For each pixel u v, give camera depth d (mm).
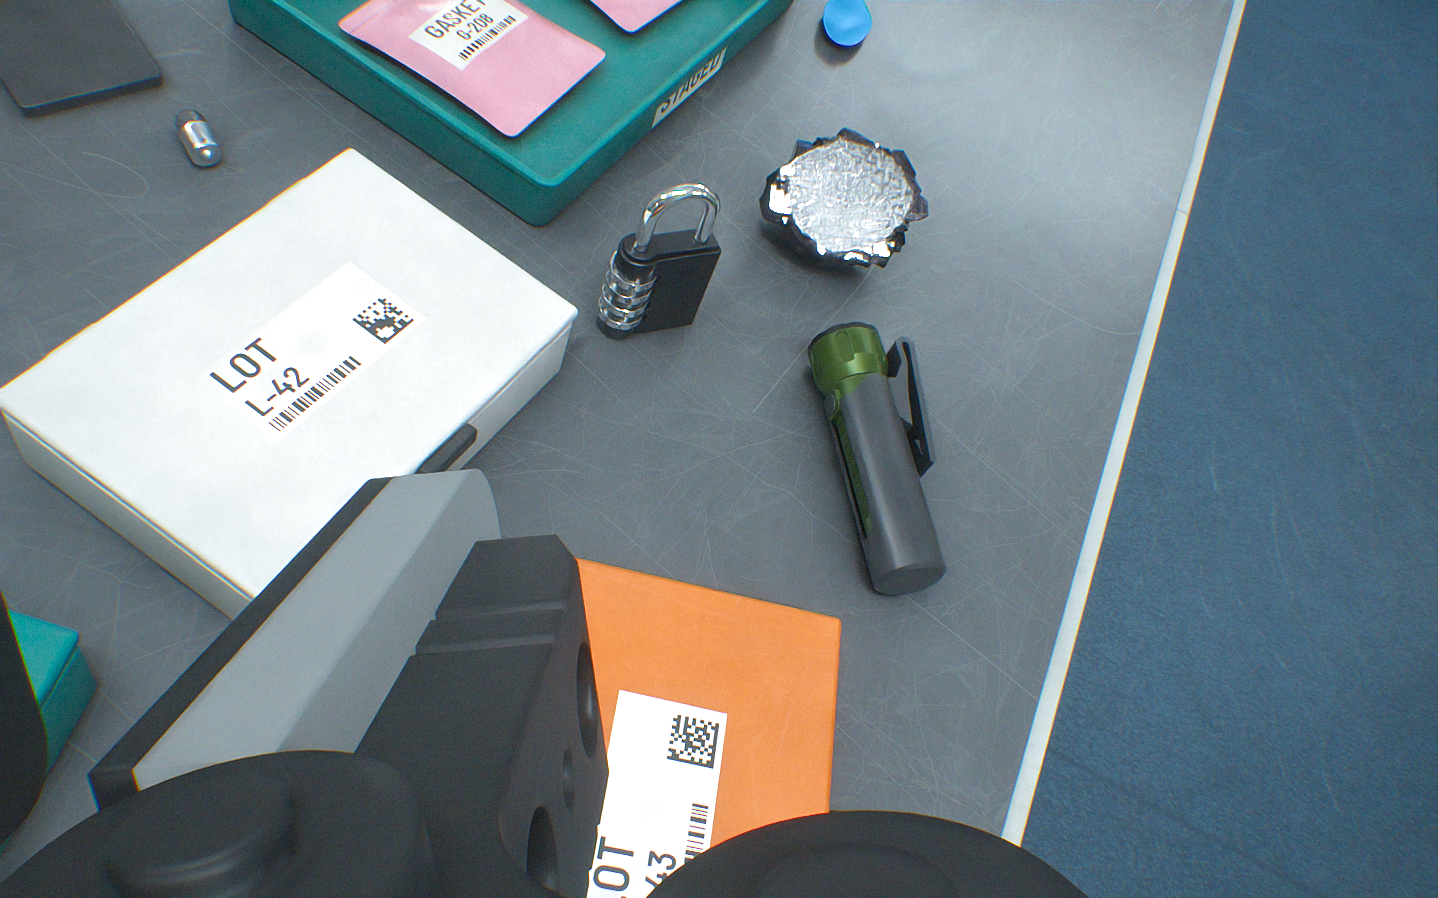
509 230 625
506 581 65
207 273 502
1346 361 2125
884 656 560
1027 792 549
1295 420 2005
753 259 665
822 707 481
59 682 412
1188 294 2092
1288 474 1933
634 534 554
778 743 468
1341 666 1757
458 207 623
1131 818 1525
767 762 463
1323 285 2220
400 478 72
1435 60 2793
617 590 482
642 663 469
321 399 487
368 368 501
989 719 559
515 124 648
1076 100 833
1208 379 1994
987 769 545
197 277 499
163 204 572
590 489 560
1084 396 686
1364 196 2412
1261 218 2271
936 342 674
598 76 699
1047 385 682
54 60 588
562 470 561
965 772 541
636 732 453
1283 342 2101
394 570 57
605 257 635
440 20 661
